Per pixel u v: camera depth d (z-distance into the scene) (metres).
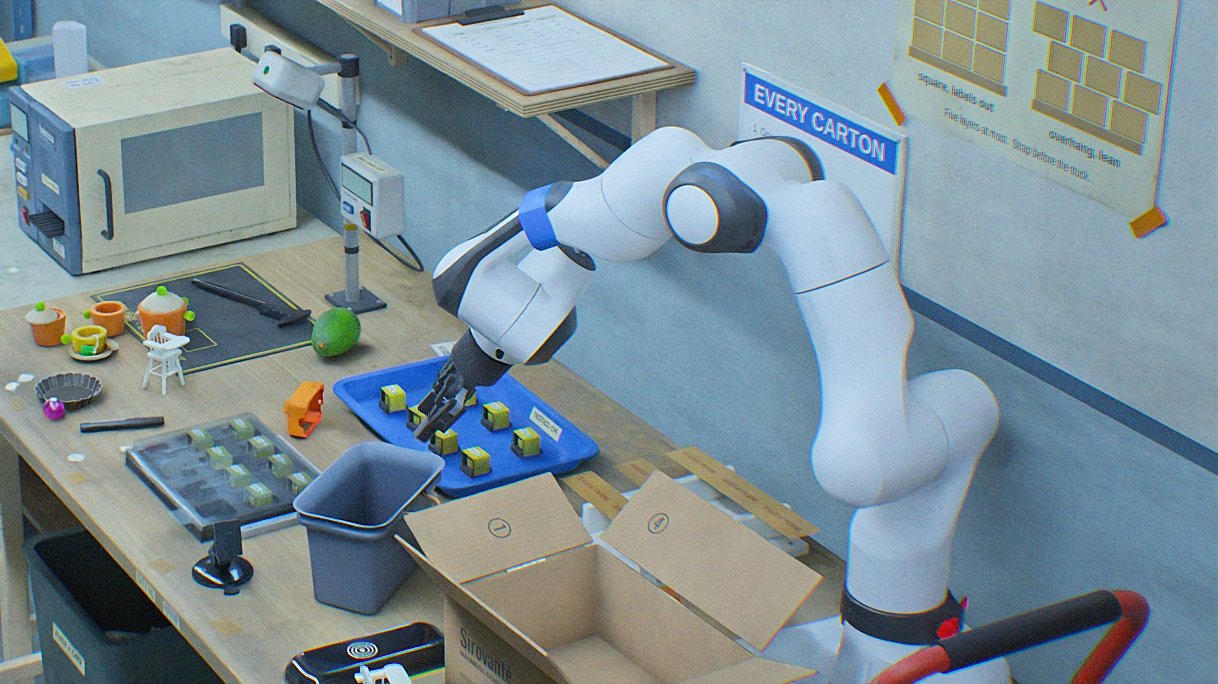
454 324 4.077
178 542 3.471
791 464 3.483
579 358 3.932
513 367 3.930
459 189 4.170
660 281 3.684
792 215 2.936
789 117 3.319
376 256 4.335
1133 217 2.813
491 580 3.102
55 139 4.344
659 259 3.675
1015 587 3.118
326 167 4.601
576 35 3.621
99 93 4.464
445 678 3.117
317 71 3.980
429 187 4.262
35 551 4.217
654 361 3.741
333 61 4.458
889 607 2.988
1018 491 3.077
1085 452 2.960
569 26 3.660
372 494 3.425
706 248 2.965
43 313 4.020
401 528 3.297
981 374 3.094
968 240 3.067
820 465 2.900
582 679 3.124
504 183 4.034
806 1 3.255
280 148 4.499
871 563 2.981
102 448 3.728
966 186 3.051
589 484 3.469
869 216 3.211
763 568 2.992
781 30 3.313
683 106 3.546
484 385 3.441
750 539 3.028
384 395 3.799
